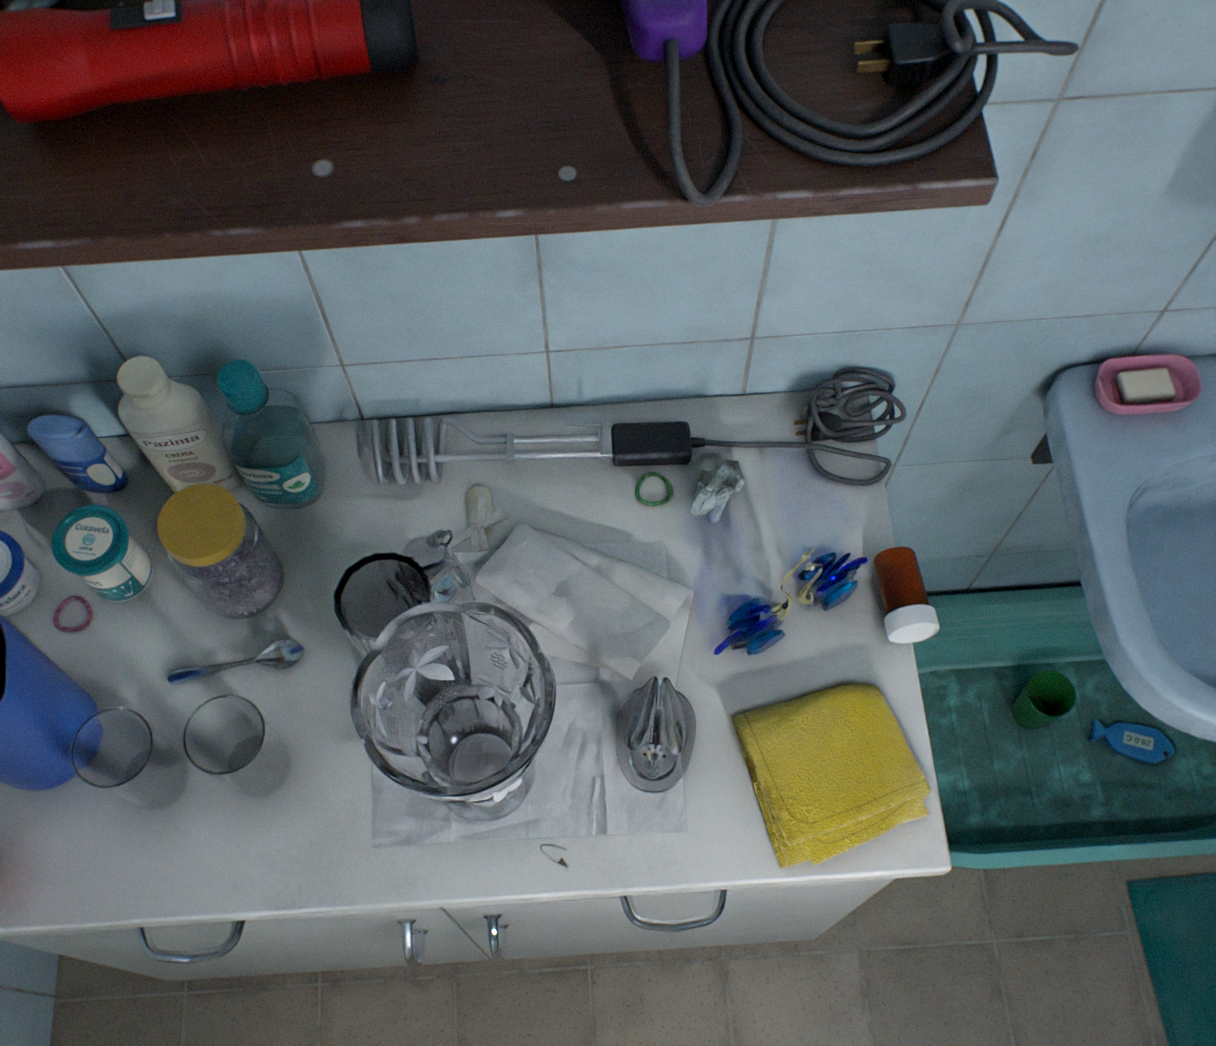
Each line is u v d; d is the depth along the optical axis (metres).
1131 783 1.922
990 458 1.481
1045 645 1.970
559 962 1.851
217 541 1.100
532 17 0.651
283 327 1.148
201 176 0.616
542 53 0.641
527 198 0.605
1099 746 1.948
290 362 1.203
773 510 1.251
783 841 1.109
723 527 1.245
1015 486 1.557
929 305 1.177
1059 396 1.271
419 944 1.422
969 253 1.106
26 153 0.625
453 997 1.837
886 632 1.196
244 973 1.768
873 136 0.614
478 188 0.608
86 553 1.158
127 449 1.300
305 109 0.631
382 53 0.610
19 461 1.229
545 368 1.240
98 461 1.219
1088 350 1.269
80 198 0.613
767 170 0.607
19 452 1.302
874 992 1.821
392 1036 1.817
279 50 0.603
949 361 1.272
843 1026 1.804
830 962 1.840
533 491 1.267
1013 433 1.426
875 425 1.275
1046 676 1.908
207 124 0.629
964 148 0.609
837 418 1.270
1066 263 1.128
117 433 1.308
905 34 0.617
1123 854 1.707
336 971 1.855
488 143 0.619
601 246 1.066
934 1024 1.802
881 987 1.824
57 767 1.121
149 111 0.634
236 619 1.221
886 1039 1.796
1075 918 1.854
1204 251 1.126
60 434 1.173
